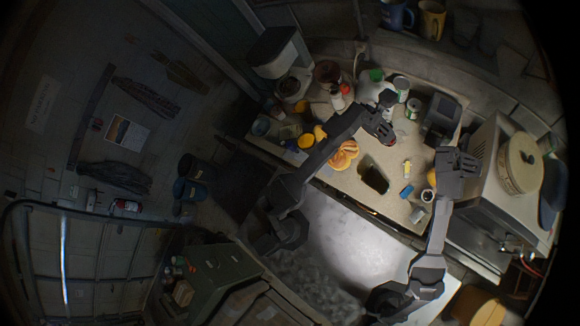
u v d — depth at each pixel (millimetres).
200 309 1104
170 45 1449
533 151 145
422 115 603
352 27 572
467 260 398
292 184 482
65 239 1224
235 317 1141
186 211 2214
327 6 535
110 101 1276
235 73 1882
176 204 2325
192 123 2066
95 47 947
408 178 588
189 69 1721
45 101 778
